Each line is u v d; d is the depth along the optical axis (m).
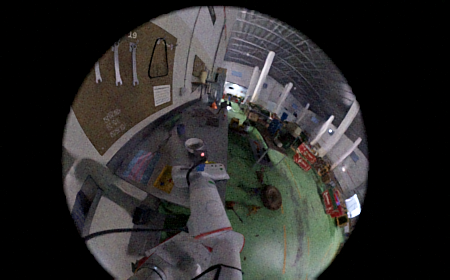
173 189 0.328
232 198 1.221
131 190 0.417
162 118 0.638
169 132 0.585
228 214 1.042
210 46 0.648
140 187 0.281
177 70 0.484
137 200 0.481
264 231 0.896
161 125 0.634
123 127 0.268
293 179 1.869
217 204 0.151
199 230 0.106
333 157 5.022
